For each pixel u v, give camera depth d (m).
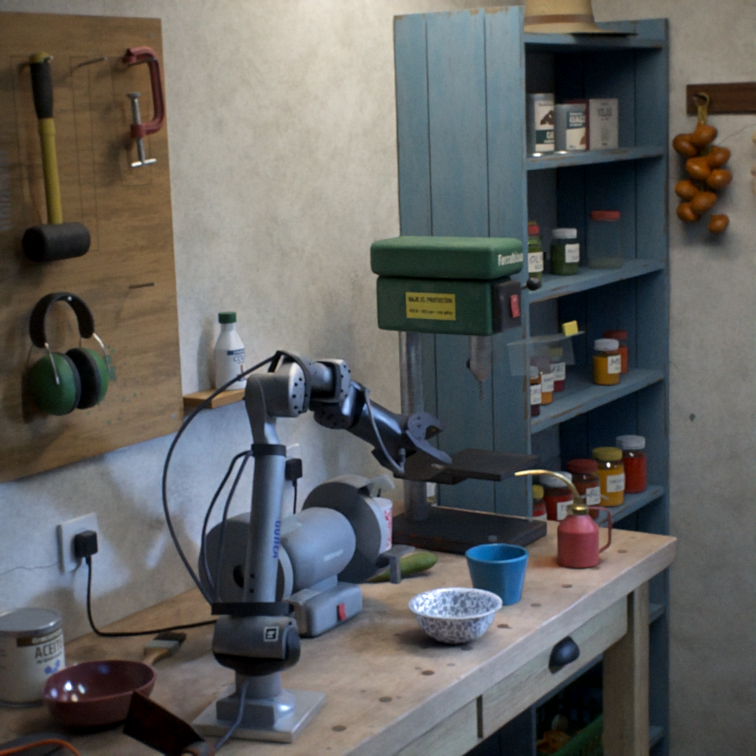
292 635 2.116
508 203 3.130
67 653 2.452
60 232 2.325
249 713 2.104
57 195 2.338
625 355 3.769
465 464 2.945
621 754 3.021
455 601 2.520
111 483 2.580
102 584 2.577
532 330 3.849
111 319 2.527
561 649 2.682
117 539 2.601
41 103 2.305
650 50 3.699
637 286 3.822
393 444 2.517
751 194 3.662
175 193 2.666
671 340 3.840
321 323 3.068
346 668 2.345
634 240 3.806
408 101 3.221
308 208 3.005
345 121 3.091
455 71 3.147
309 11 2.963
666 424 3.843
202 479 2.785
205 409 2.778
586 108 3.573
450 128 3.176
